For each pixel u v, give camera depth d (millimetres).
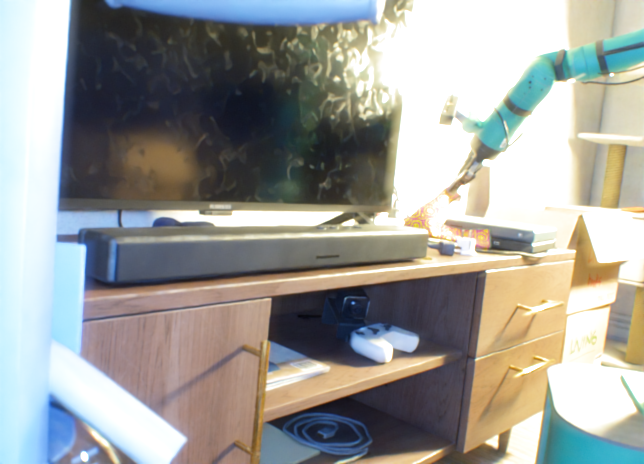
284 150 1120
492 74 2121
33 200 309
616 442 1001
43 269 325
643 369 2400
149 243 698
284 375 992
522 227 1420
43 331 331
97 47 841
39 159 310
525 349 1438
